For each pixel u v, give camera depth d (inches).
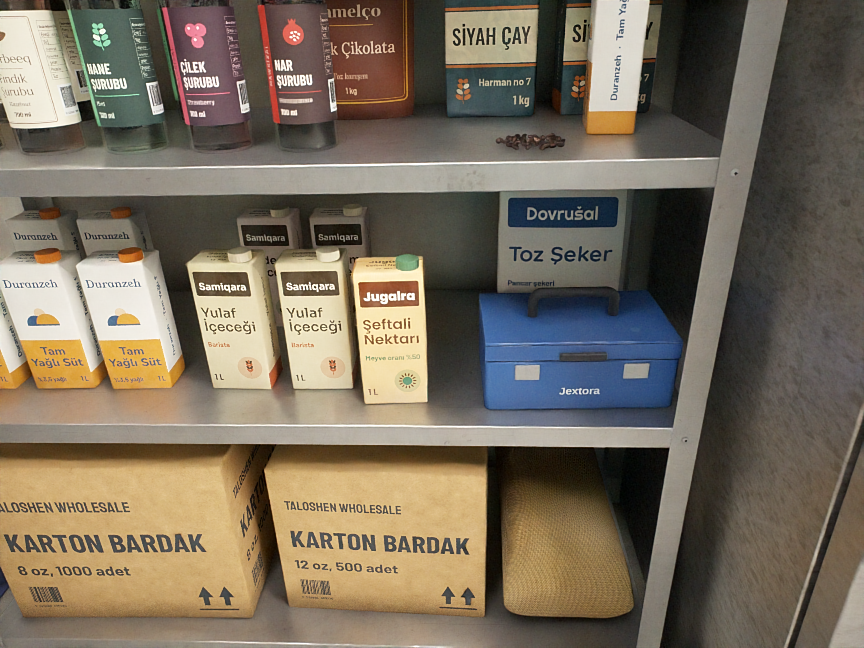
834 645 23.50
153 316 34.53
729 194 26.39
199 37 27.01
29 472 37.44
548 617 41.91
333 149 29.65
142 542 39.61
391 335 32.53
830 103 23.23
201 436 33.63
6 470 37.45
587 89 30.98
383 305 31.79
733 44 31.71
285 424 33.09
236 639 41.15
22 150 31.30
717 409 33.70
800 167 25.28
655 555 35.61
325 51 27.78
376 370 33.48
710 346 29.58
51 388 36.92
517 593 38.93
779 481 27.03
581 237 38.14
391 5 34.90
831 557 23.39
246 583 41.23
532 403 33.37
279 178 27.17
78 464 37.57
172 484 37.49
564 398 33.20
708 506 35.05
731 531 32.00
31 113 28.82
